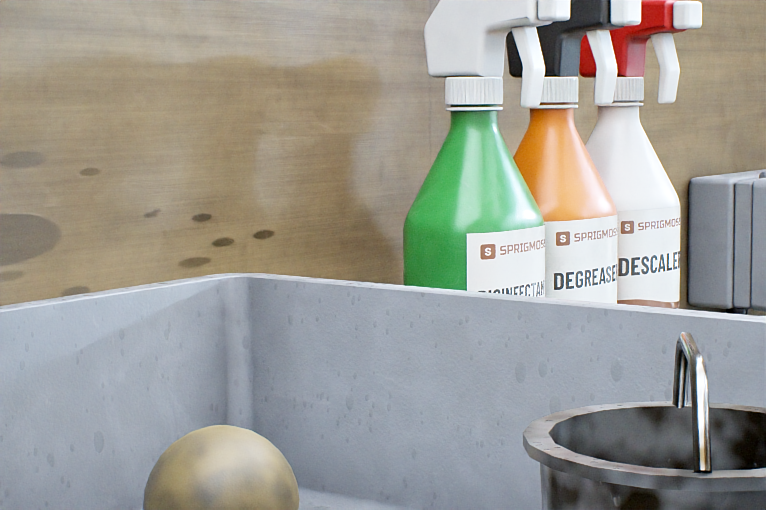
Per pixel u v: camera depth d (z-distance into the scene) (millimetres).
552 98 956
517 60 973
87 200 801
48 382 661
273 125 916
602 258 967
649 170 1032
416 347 692
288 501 598
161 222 845
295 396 737
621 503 435
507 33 894
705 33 1385
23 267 769
